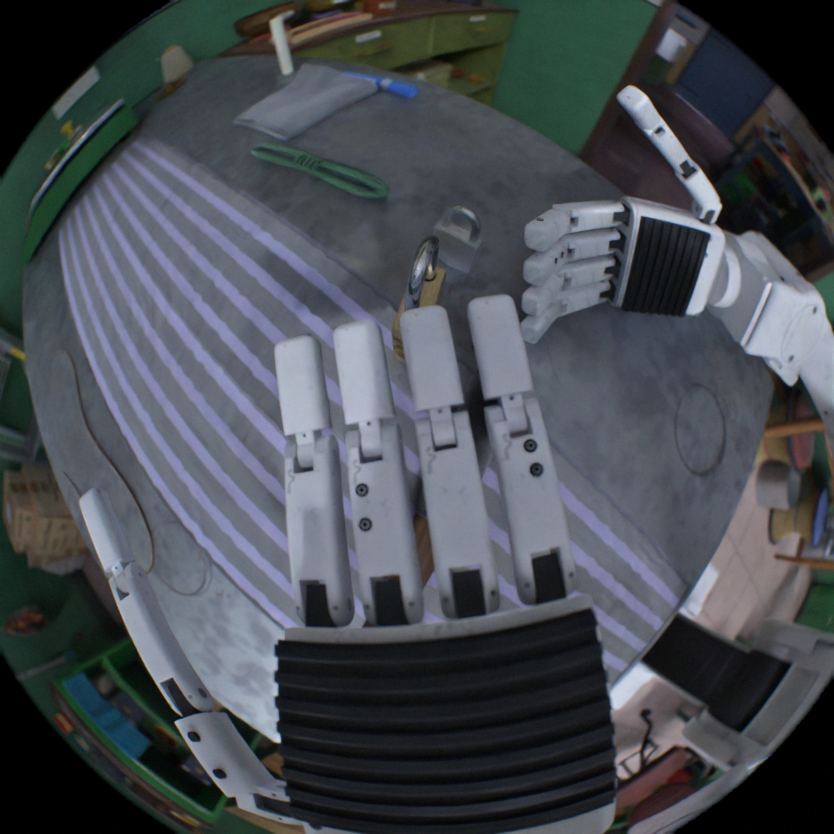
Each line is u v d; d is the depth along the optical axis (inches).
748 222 43.00
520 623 2.46
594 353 8.64
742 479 8.51
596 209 5.81
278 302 8.33
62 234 8.41
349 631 2.63
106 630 29.54
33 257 8.22
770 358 6.97
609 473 8.28
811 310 4.10
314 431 3.90
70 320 7.98
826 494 27.32
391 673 2.26
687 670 11.24
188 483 7.66
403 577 3.11
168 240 8.46
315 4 10.39
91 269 8.22
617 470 8.30
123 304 8.12
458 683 2.09
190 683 2.33
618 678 7.46
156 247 8.41
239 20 8.40
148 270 8.26
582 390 8.50
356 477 3.55
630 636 7.70
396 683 2.15
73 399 7.67
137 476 7.61
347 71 9.27
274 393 8.05
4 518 14.29
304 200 8.82
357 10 13.60
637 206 5.76
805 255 31.32
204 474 7.72
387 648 2.38
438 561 3.14
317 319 8.32
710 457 8.51
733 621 38.77
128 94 8.08
